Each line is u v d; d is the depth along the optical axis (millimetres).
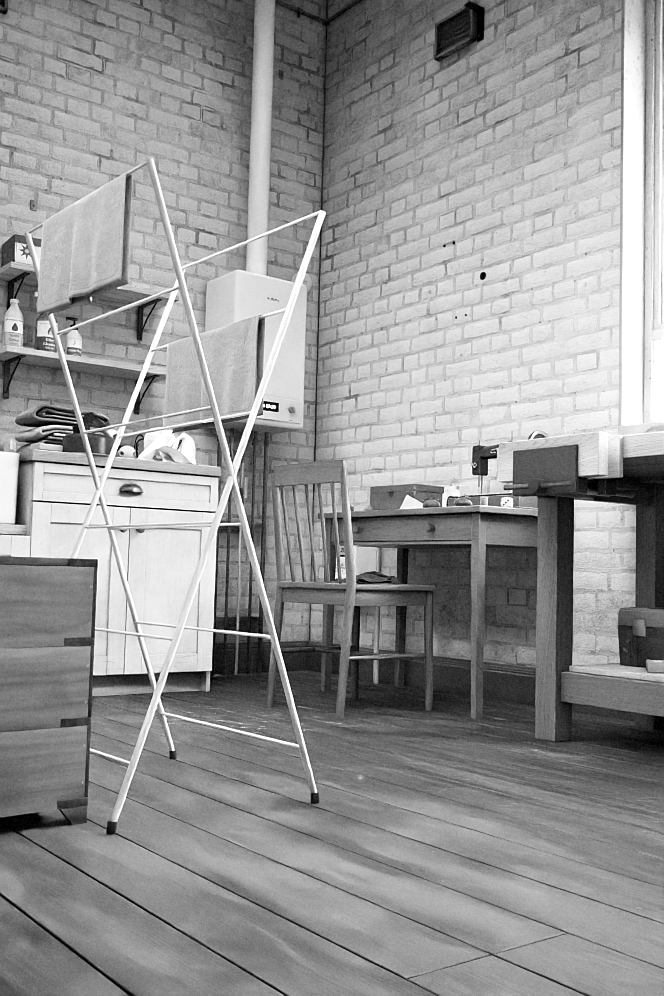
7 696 1902
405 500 4326
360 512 4125
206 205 4954
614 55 3896
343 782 2443
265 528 4986
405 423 4726
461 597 4366
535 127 4196
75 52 4579
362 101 5150
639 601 3492
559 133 4093
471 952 1363
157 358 4764
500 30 4396
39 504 3767
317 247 5348
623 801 2314
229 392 2367
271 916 1485
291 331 4869
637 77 3897
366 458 4944
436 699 4115
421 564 4584
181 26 4908
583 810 2214
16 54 4419
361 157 5126
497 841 1937
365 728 3302
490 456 4045
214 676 4772
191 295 4886
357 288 5083
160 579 4058
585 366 3915
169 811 2107
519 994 1231
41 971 1262
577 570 3882
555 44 4138
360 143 5142
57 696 1965
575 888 1657
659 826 2088
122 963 1294
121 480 3974
